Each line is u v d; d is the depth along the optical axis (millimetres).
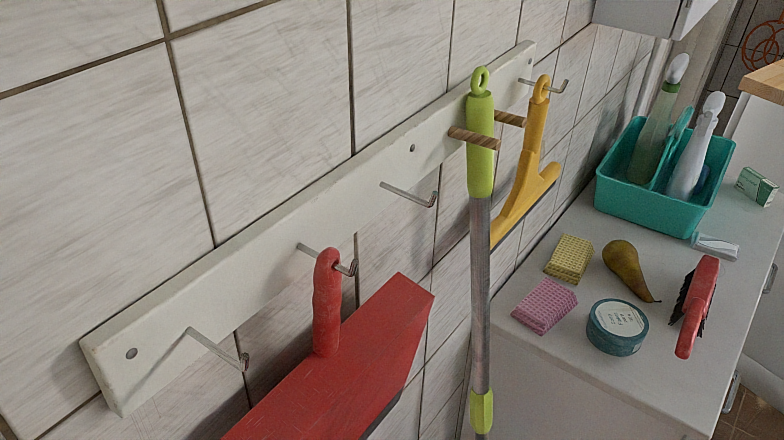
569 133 1079
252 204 441
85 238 337
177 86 349
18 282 315
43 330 338
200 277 400
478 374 839
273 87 412
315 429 496
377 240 627
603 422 996
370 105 518
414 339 631
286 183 464
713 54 2190
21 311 323
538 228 1163
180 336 405
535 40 771
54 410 366
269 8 382
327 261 453
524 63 722
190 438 492
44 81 287
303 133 458
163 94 342
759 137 1620
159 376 403
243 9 367
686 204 1147
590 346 989
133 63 320
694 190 1314
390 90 535
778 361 1811
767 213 1283
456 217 787
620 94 1290
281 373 571
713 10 2112
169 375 411
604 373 947
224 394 507
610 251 1103
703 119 1109
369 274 643
